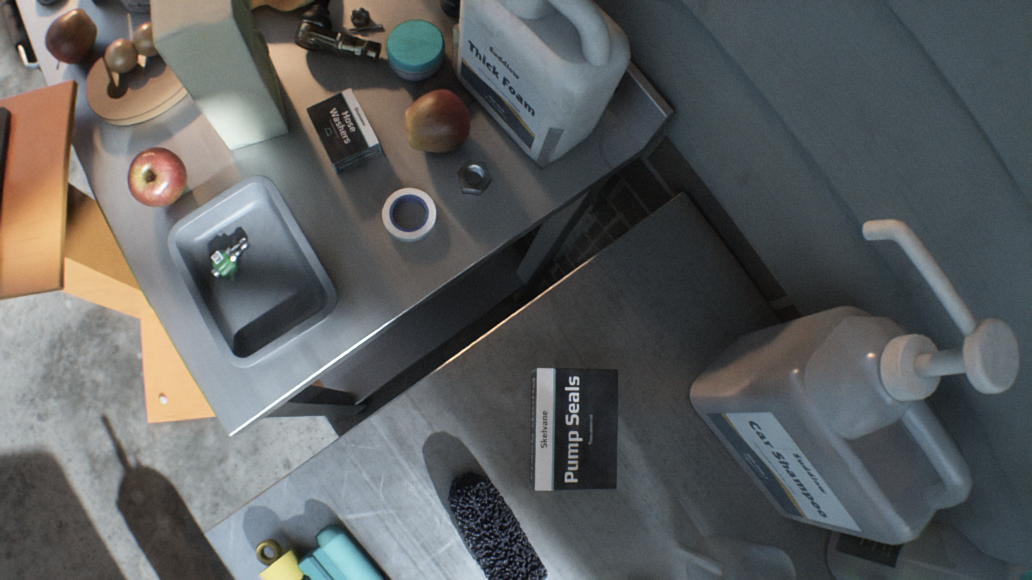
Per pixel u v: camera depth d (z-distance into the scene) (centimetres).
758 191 54.0
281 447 135.6
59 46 54.4
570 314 59.9
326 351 56.9
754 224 57.2
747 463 55.5
